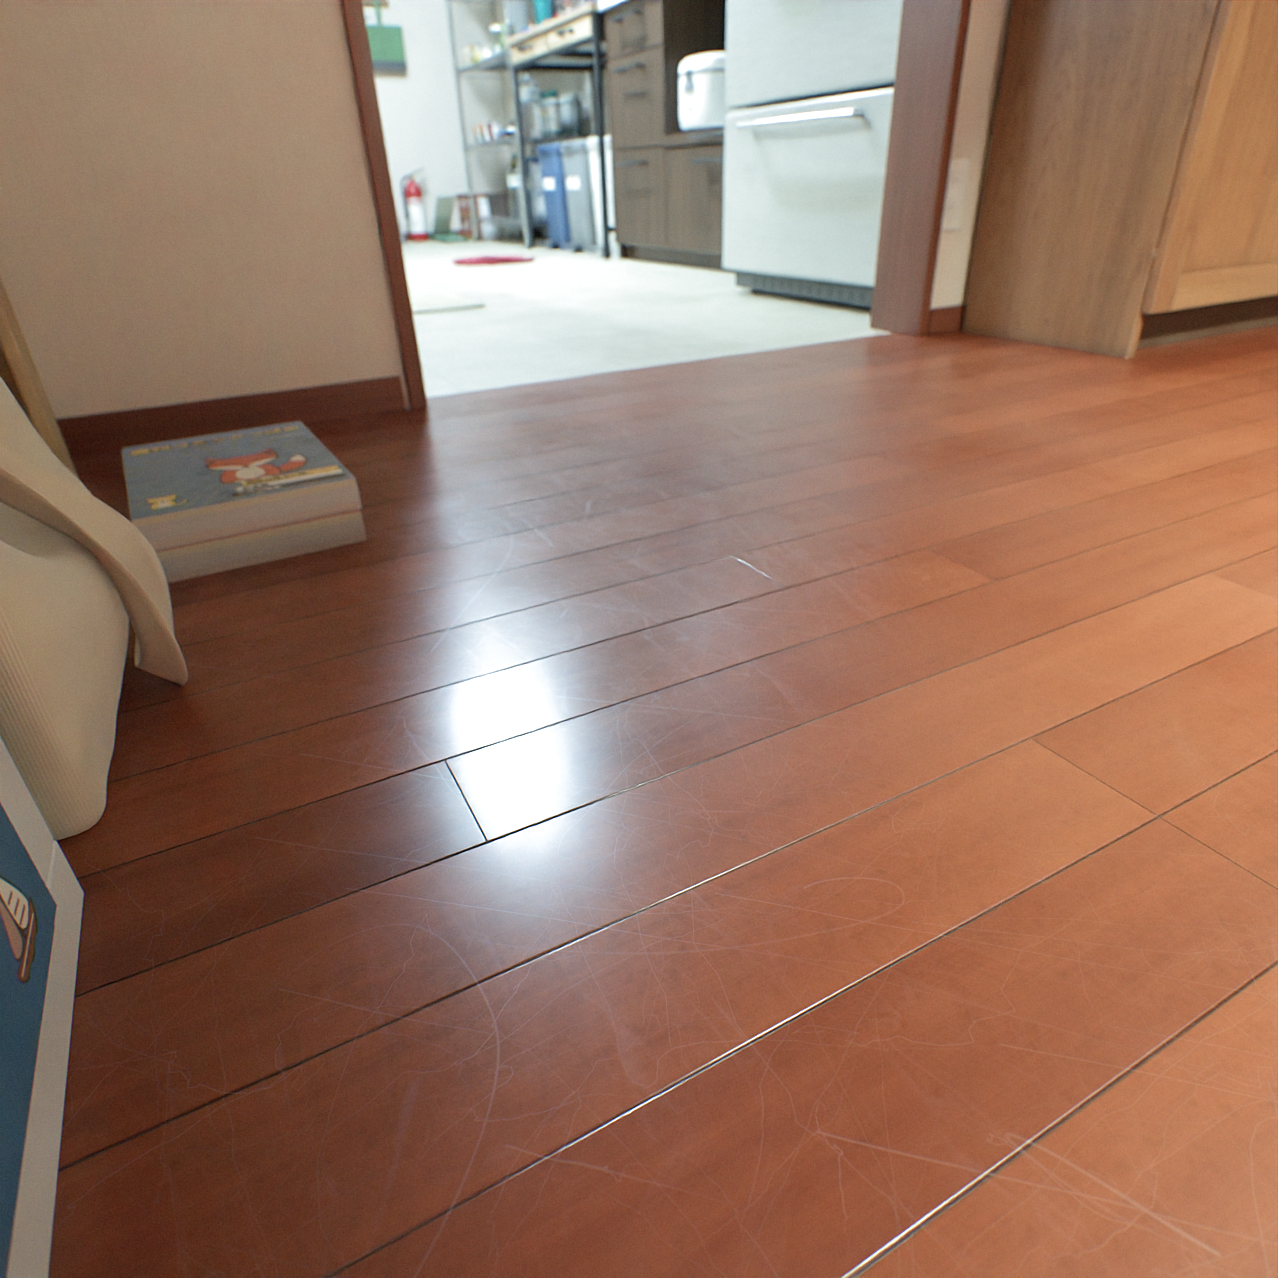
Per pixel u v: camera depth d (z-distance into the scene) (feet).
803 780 1.452
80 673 1.375
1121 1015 1.032
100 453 3.444
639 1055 1.004
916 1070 0.977
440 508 2.741
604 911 1.204
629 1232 0.835
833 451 3.175
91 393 3.363
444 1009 1.068
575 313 6.769
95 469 3.255
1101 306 4.568
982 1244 0.817
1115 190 4.342
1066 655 1.797
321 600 2.150
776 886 1.237
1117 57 4.165
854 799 1.404
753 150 6.801
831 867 1.267
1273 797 1.377
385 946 1.160
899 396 3.925
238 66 3.147
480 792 1.449
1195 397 3.742
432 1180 0.884
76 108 2.980
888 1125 0.921
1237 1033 1.006
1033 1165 0.880
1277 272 4.747
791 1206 0.852
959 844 1.302
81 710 1.359
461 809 1.411
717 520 2.570
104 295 3.248
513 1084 0.976
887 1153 0.895
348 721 1.655
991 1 4.582
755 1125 0.926
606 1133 0.923
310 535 2.421
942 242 5.134
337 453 3.353
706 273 9.333
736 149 6.990
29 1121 0.868
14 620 1.227
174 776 1.515
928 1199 0.854
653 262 10.802
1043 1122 0.919
